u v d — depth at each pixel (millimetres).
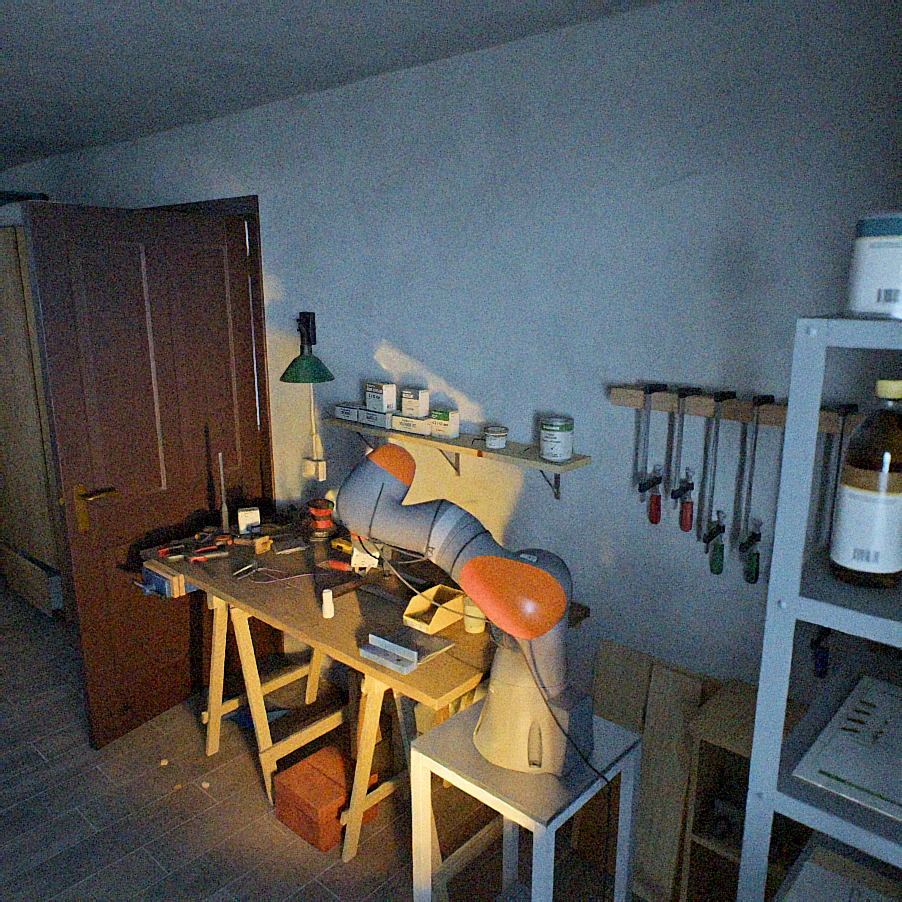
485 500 2604
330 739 3015
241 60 2414
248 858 2404
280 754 2656
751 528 1990
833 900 1208
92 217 2651
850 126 1680
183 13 1937
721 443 2005
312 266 3011
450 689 1885
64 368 2632
